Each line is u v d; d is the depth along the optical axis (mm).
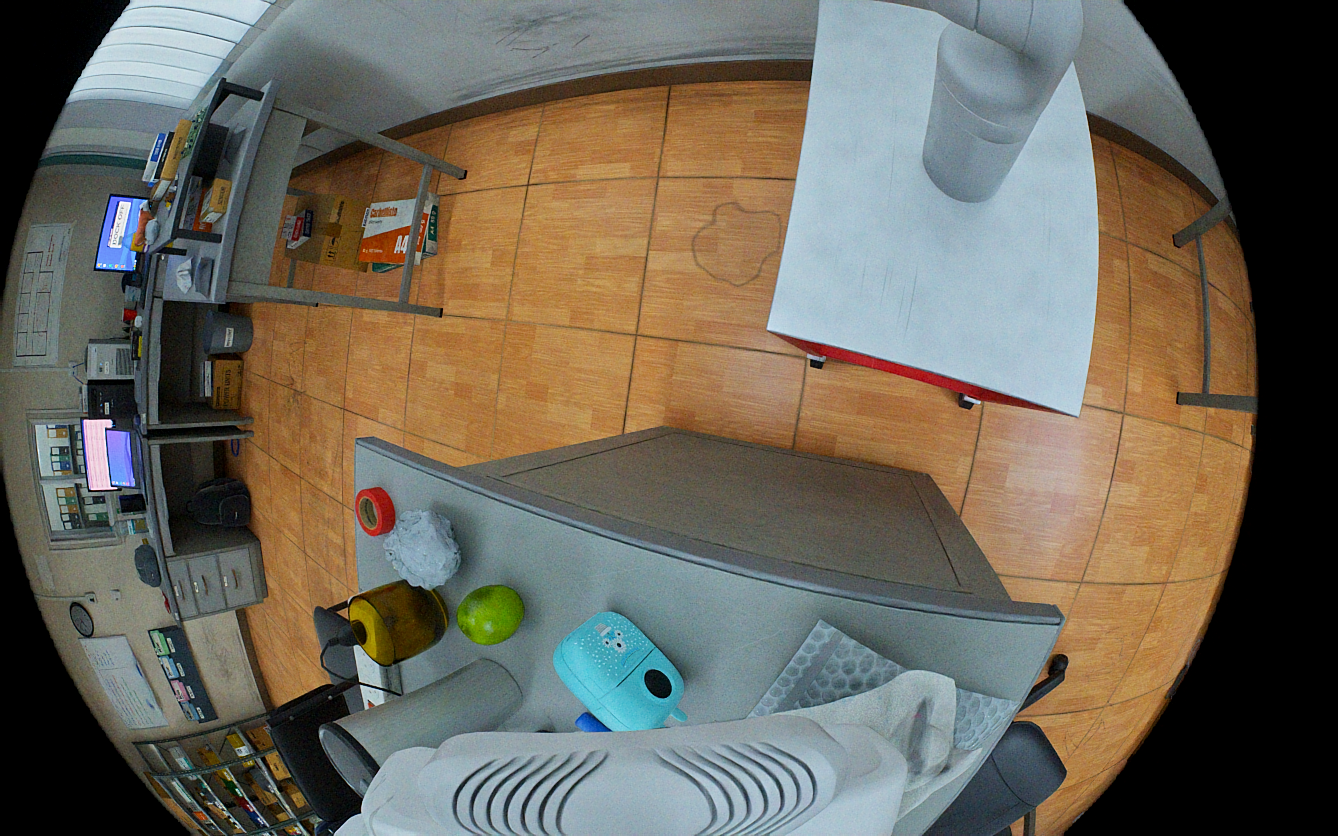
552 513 391
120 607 1537
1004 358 378
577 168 1254
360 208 1545
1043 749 384
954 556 395
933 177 392
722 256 1087
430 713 323
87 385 1239
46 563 842
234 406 2265
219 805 1383
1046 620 220
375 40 907
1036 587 754
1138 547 607
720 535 435
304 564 1978
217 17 509
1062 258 341
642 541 357
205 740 1885
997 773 409
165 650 1831
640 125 1171
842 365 976
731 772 72
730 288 1081
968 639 247
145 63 501
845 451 973
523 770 73
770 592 313
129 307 1729
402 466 472
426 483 455
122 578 1623
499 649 421
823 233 457
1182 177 442
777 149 1021
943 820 429
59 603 853
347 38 871
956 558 389
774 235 1034
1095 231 316
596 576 372
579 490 524
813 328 464
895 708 205
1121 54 298
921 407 901
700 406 1115
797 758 75
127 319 1615
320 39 846
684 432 1025
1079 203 323
